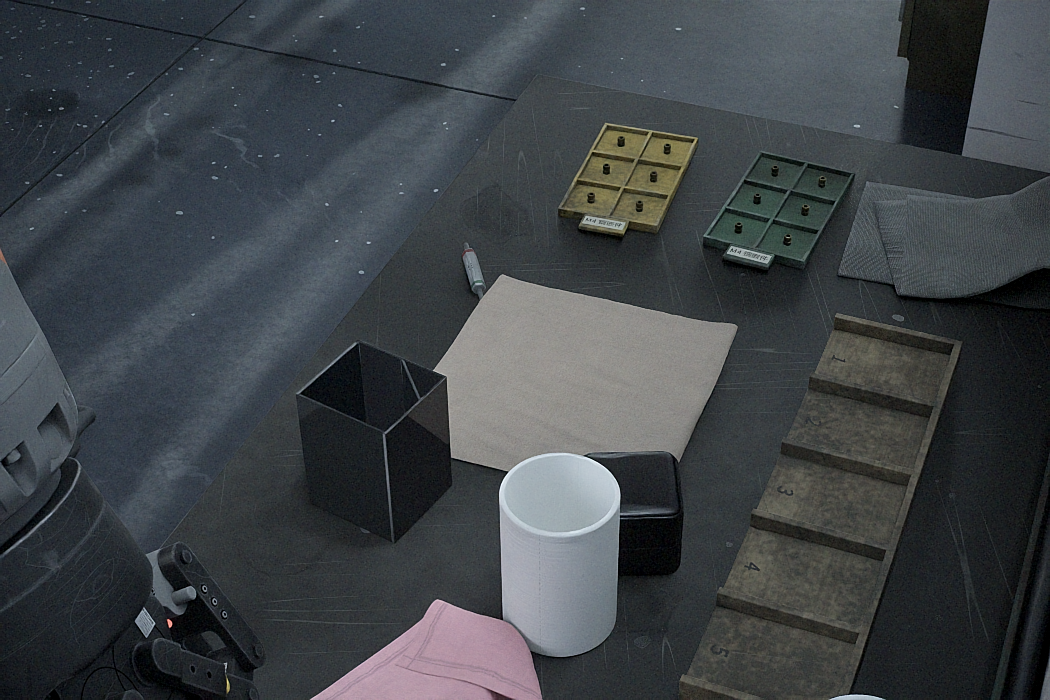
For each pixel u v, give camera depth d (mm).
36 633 499
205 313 2673
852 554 1130
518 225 1453
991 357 1305
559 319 1340
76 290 2725
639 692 1050
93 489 527
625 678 1059
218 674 581
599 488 1060
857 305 1358
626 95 1624
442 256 1418
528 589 1040
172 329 2642
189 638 615
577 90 1632
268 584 1125
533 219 1460
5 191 2956
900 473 1176
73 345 2613
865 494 1175
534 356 1304
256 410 2487
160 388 2529
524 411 1253
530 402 1261
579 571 1024
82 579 507
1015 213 1418
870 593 1102
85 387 2533
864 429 1229
